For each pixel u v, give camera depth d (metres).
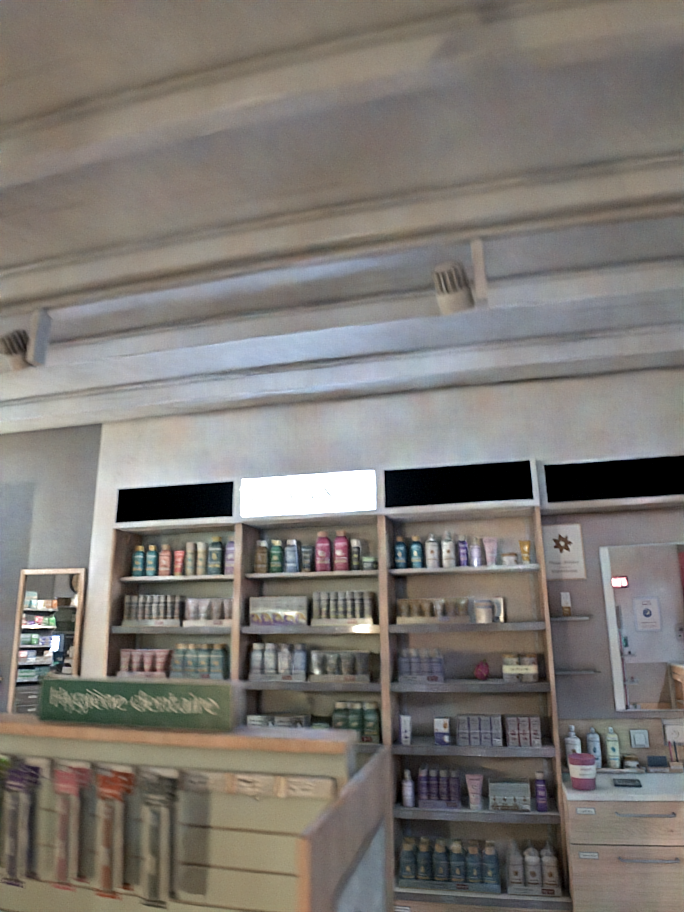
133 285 2.119
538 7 1.243
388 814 1.429
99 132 1.477
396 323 2.456
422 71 1.298
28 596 3.778
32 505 3.960
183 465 3.757
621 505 2.911
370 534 3.331
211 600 3.251
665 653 2.826
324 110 1.557
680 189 1.678
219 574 3.333
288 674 3.020
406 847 2.577
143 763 1.270
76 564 3.765
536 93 1.503
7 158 1.541
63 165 1.550
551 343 2.844
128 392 3.357
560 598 3.017
